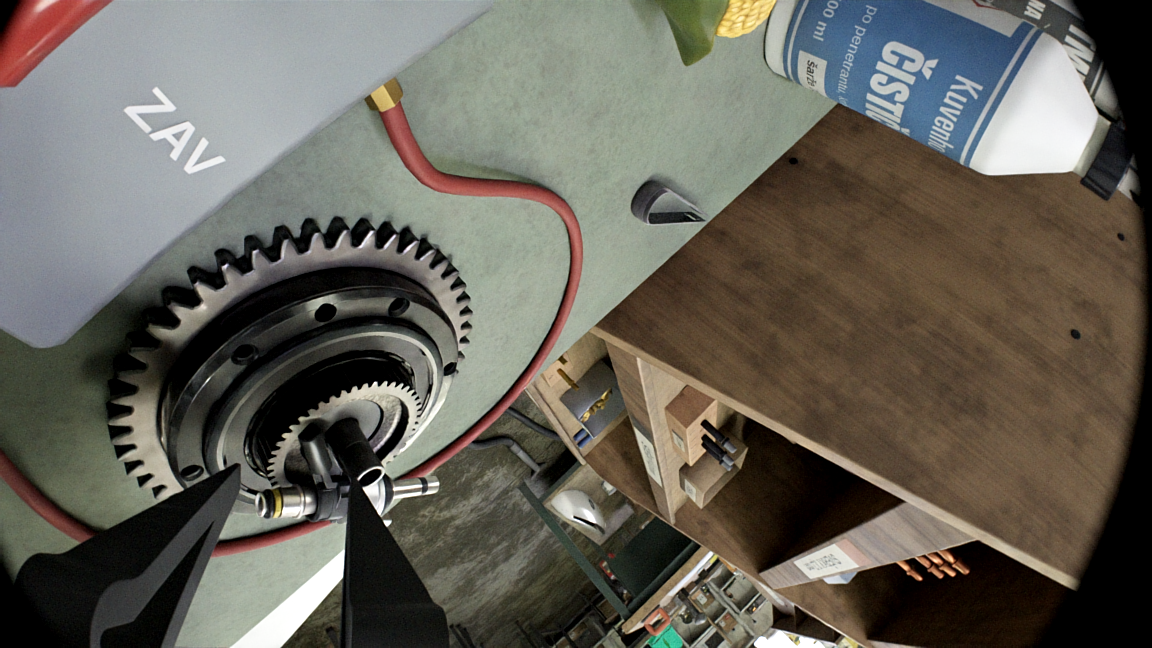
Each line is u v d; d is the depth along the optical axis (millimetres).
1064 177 359
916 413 309
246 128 90
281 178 155
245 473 182
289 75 90
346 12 90
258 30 82
